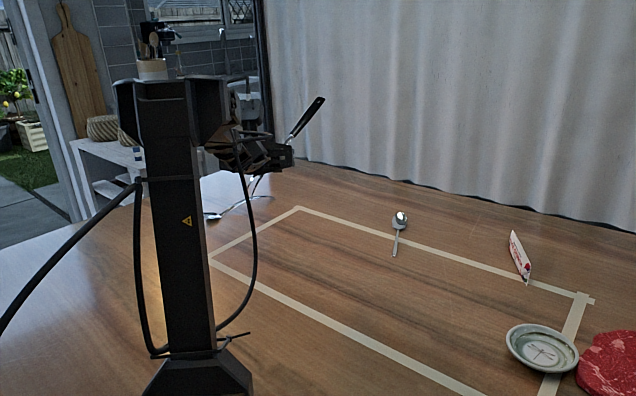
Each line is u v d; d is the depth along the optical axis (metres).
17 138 5.187
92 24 2.272
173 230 0.365
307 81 1.409
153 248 0.972
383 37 1.190
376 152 1.338
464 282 0.798
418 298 0.759
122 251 0.965
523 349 0.621
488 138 1.092
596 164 0.949
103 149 2.018
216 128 0.372
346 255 0.908
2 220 3.103
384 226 1.025
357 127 1.361
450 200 1.150
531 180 1.068
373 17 1.183
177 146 0.354
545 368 0.568
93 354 0.661
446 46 1.083
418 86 1.172
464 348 0.640
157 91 0.367
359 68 1.278
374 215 1.084
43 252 0.976
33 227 2.969
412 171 1.281
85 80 2.279
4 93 4.991
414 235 0.977
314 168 1.445
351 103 1.348
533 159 1.047
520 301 0.738
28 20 2.045
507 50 0.994
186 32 3.217
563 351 0.611
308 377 0.601
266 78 1.504
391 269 0.850
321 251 0.928
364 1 1.191
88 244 1.004
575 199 1.001
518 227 0.990
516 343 0.630
